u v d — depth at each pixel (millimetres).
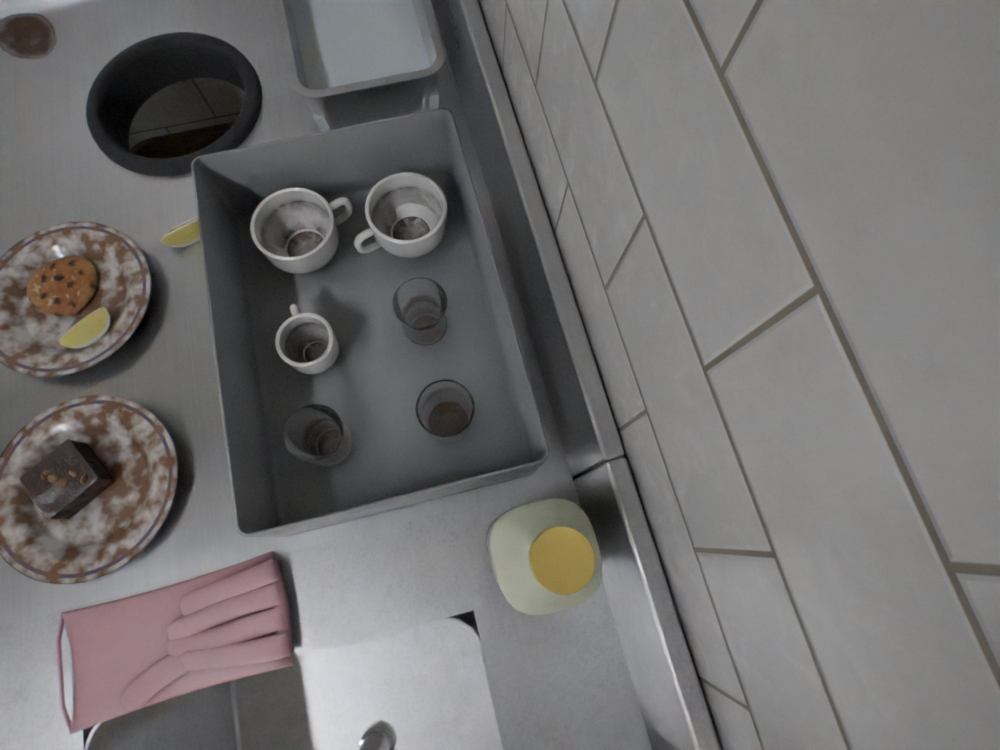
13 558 544
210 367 621
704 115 236
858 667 221
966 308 143
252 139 707
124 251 641
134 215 674
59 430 584
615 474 443
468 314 639
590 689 533
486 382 616
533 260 528
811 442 217
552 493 586
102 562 544
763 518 266
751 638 309
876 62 151
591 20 325
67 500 546
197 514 576
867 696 220
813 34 170
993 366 139
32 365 600
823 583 231
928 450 164
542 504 414
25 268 638
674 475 363
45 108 717
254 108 709
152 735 611
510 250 632
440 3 706
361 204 679
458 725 787
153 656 526
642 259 333
